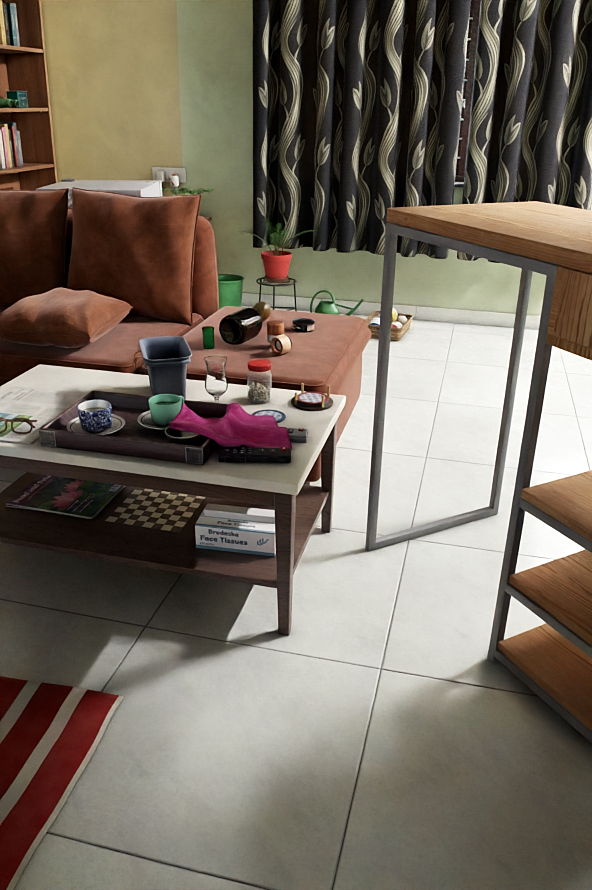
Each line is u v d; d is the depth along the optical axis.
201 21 4.249
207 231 2.991
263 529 1.910
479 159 4.061
